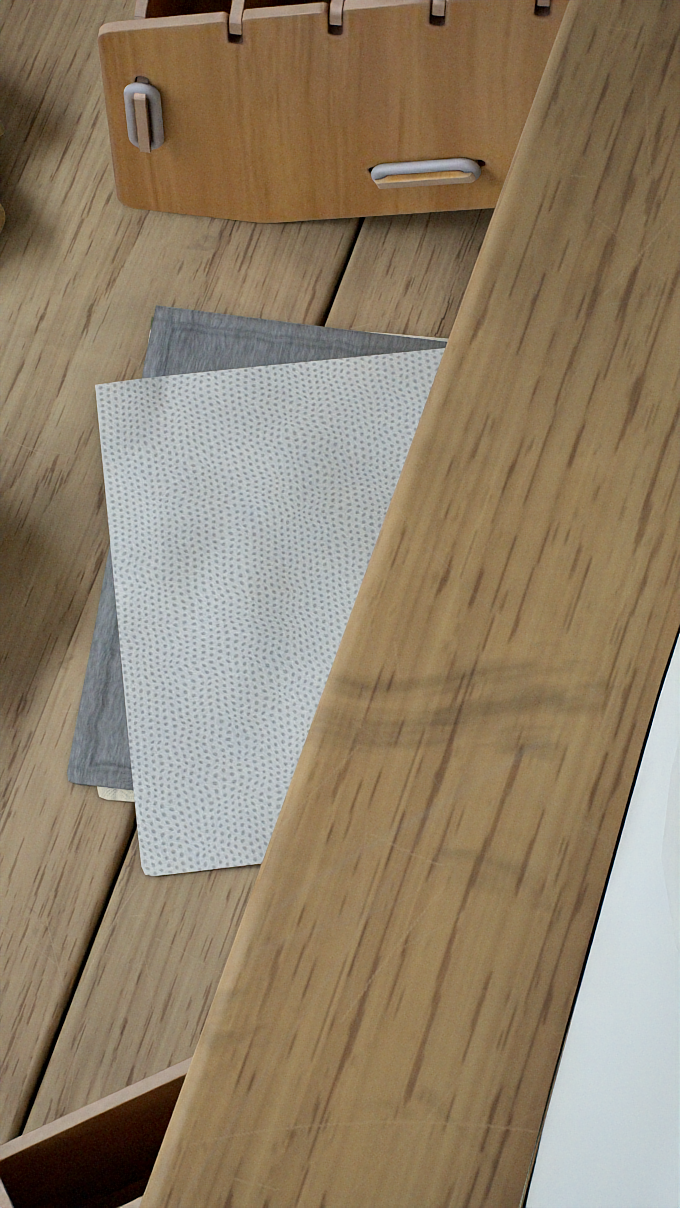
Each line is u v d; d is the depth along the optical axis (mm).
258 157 1021
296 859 489
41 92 1082
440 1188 469
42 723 990
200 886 969
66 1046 949
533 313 527
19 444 1029
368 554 1008
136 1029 951
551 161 539
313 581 1005
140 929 964
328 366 1035
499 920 485
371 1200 468
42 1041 950
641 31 549
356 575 1006
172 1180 469
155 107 994
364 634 504
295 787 495
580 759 496
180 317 1044
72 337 1044
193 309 1048
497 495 514
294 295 1050
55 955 960
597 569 509
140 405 1029
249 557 1008
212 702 988
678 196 536
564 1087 321
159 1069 946
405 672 502
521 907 486
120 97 998
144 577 1005
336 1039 478
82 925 964
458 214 1063
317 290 1051
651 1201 301
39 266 1055
